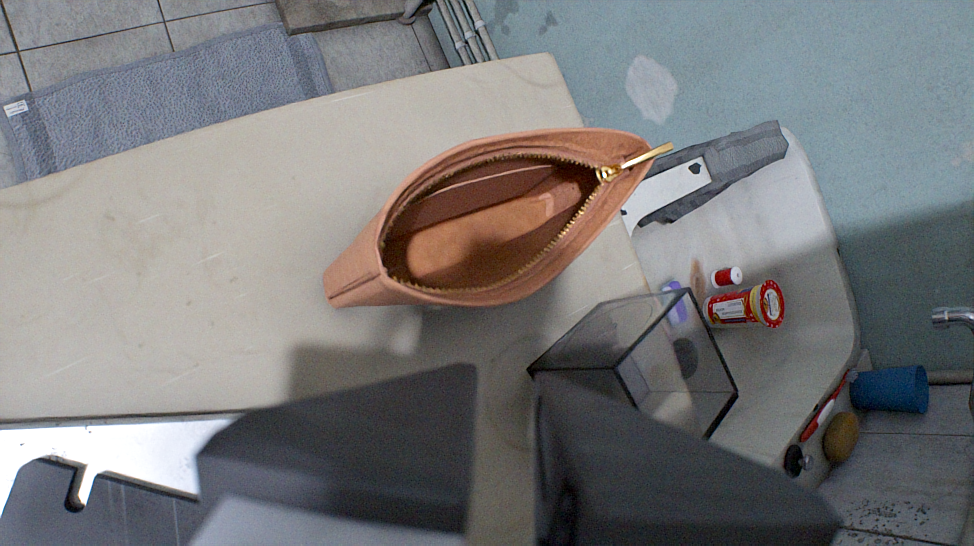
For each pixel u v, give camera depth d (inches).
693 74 34.51
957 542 17.55
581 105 43.45
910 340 28.82
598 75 40.87
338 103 11.25
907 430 25.41
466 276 10.54
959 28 21.49
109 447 7.50
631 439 2.62
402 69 51.93
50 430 7.07
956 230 24.82
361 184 11.27
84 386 7.92
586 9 39.12
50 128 34.32
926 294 27.22
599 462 2.22
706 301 31.61
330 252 10.70
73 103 35.39
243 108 42.78
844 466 25.50
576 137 9.75
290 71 45.43
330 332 10.45
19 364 7.41
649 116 38.72
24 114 33.41
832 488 24.39
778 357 31.88
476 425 11.80
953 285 25.81
